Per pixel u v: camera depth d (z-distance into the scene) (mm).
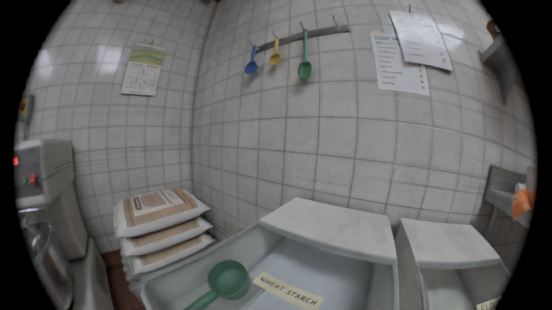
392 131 417
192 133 1140
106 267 448
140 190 814
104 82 437
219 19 891
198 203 838
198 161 1110
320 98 553
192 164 1179
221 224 1022
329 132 551
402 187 410
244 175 825
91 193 464
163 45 718
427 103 318
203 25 928
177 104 989
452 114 257
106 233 533
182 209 725
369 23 363
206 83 987
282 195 699
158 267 557
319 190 597
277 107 667
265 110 705
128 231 445
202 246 842
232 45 806
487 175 155
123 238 490
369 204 486
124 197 699
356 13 377
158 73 767
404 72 345
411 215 388
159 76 793
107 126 546
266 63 673
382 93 416
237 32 773
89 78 318
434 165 330
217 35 903
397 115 398
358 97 470
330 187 570
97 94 418
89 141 438
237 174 857
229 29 818
